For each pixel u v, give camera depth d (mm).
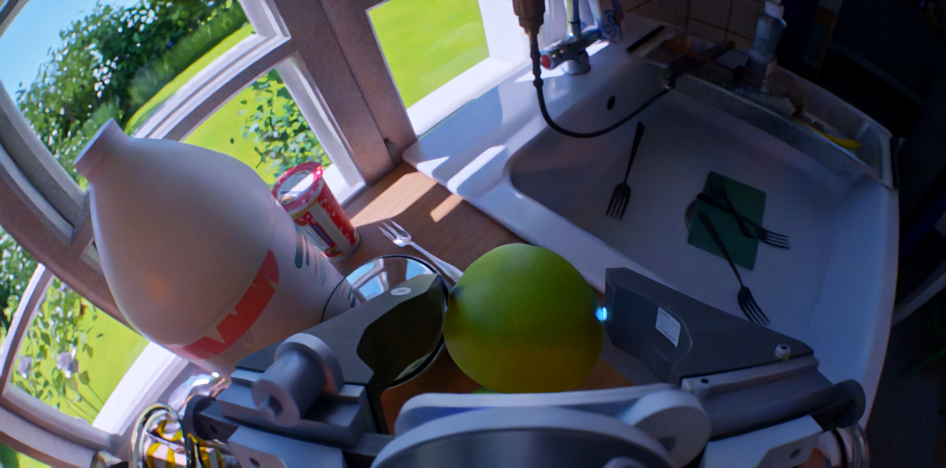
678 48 451
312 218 339
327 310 256
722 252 456
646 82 600
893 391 694
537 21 290
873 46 1596
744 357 70
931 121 637
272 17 271
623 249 534
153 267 141
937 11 843
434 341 137
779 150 566
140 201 135
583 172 583
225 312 179
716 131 644
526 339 121
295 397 58
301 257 246
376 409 77
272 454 58
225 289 174
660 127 675
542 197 527
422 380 242
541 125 463
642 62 551
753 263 472
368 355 101
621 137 629
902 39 1273
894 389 695
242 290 187
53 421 217
